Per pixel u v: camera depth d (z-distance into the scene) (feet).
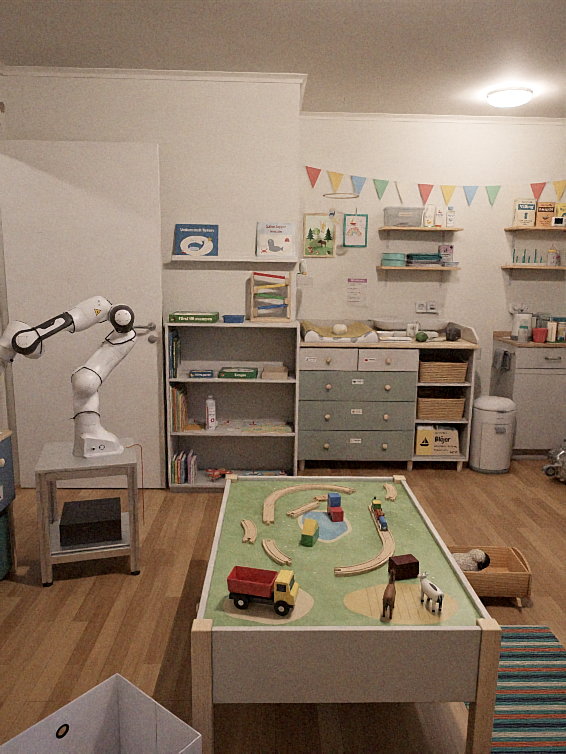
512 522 10.454
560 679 6.395
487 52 9.668
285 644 4.707
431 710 5.935
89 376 7.999
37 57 10.250
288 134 11.179
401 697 4.828
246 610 5.046
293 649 4.717
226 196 11.358
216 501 11.174
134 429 11.479
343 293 14.380
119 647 6.836
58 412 11.372
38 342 7.703
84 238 10.777
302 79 10.951
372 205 14.009
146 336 11.146
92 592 7.981
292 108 11.094
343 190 13.925
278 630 4.684
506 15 8.270
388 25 8.673
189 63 10.423
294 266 11.645
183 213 11.395
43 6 8.231
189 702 5.989
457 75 10.819
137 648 6.824
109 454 8.391
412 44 9.381
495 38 9.086
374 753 5.394
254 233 11.504
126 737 4.935
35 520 10.207
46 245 10.781
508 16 8.301
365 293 14.391
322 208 13.989
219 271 11.621
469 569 7.856
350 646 4.727
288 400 12.071
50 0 8.042
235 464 12.296
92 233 10.765
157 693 6.108
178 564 8.774
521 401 13.505
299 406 12.499
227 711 5.876
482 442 12.877
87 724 4.714
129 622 7.321
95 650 6.776
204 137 11.146
